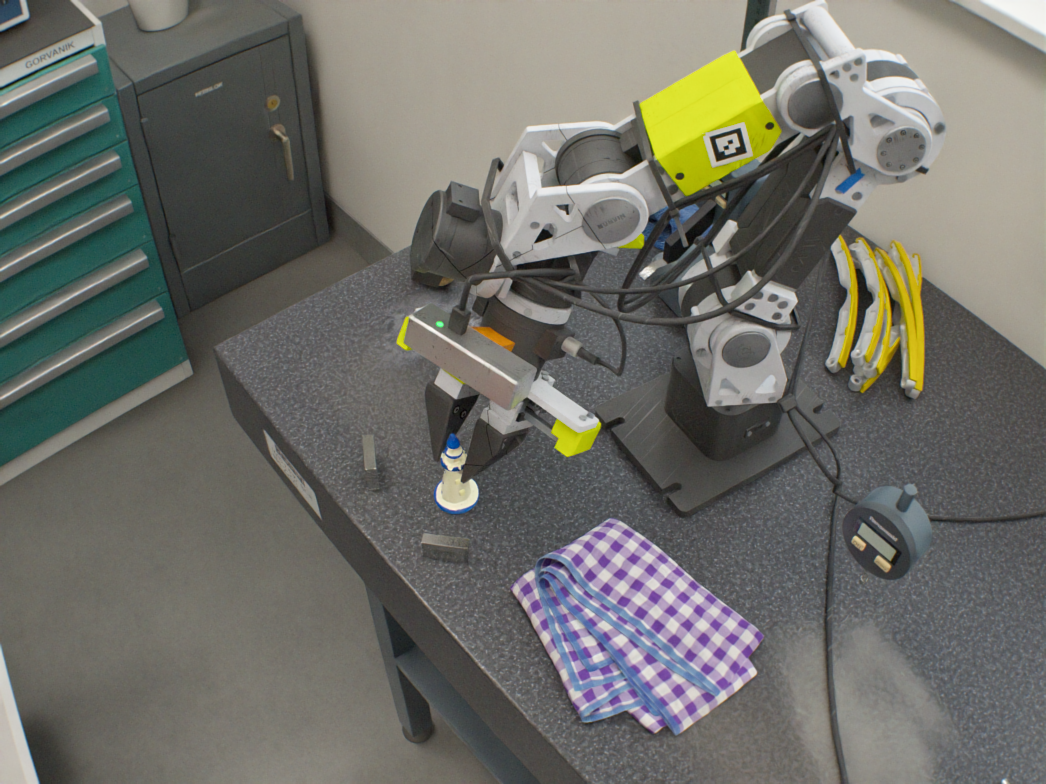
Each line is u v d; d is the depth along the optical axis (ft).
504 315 2.236
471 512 2.533
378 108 6.129
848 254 3.140
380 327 2.978
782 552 2.463
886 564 1.971
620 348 2.939
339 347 2.919
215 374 6.622
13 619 5.227
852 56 1.749
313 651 5.246
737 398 2.479
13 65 4.317
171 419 6.339
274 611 5.405
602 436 2.712
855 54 1.748
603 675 2.190
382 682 5.138
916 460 2.670
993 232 3.020
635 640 2.234
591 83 4.362
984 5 2.516
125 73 5.610
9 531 5.657
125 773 4.648
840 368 2.870
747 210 2.296
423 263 2.107
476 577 2.403
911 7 2.824
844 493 2.591
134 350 6.039
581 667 2.196
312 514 2.857
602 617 2.274
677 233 2.815
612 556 2.363
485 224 2.118
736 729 2.132
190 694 5.012
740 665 2.213
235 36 5.874
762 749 2.095
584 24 4.181
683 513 2.516
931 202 3.184
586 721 2.134
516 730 2.269
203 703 4.981
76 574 5.482
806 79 1.783
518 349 2.258
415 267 2.140
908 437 2.727
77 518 5.761
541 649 2.273
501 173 2.198
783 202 2.157
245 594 5.470
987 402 2.827
